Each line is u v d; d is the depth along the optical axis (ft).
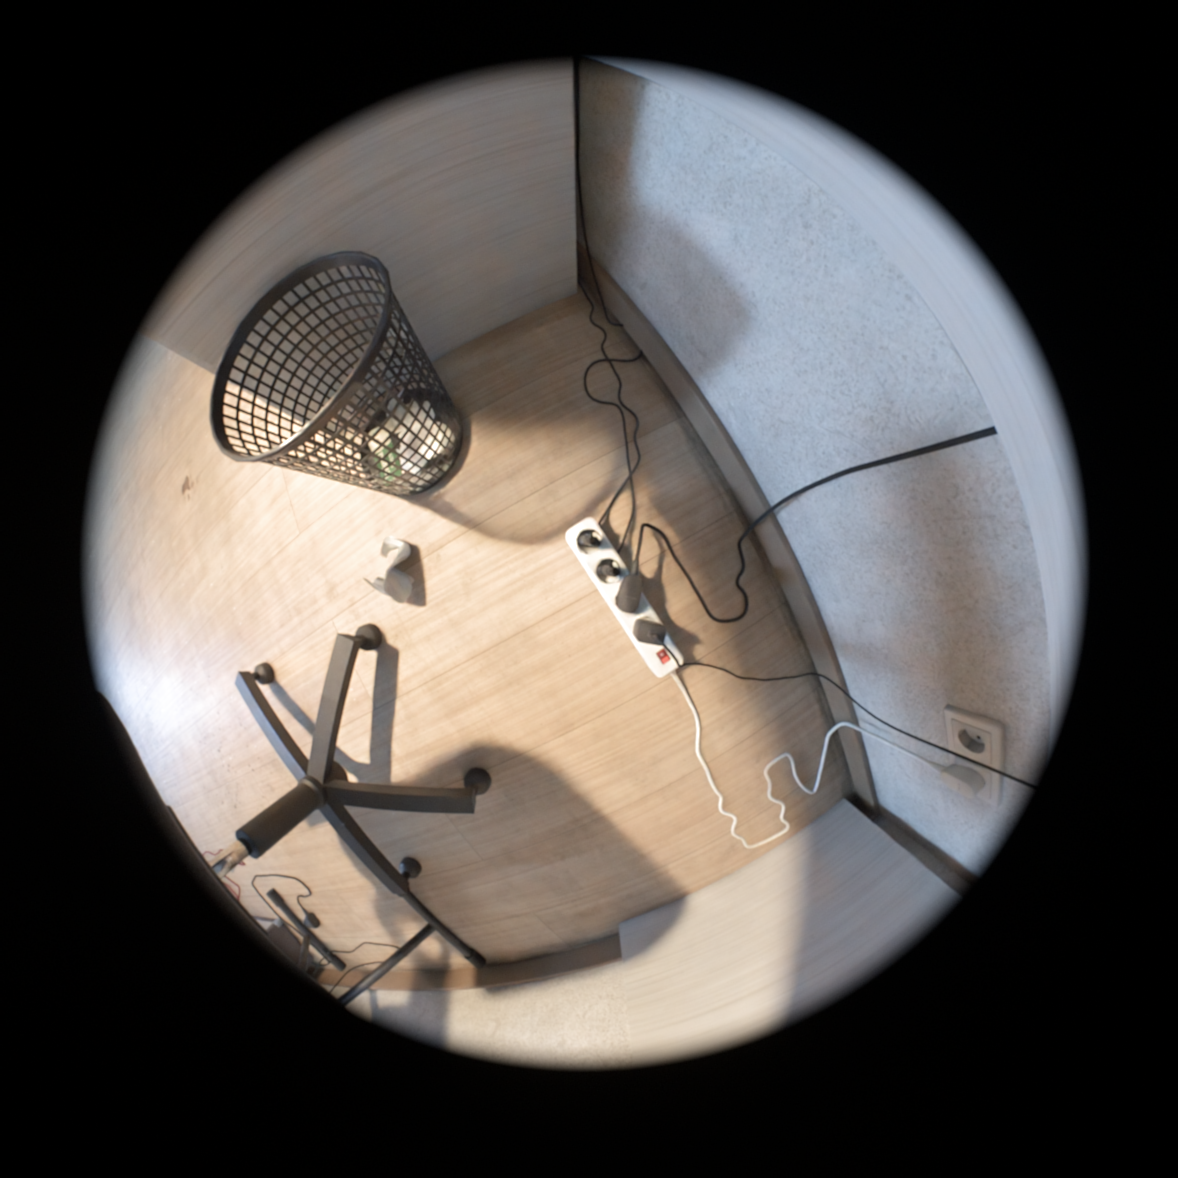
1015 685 0.495
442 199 0.819
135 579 1.633
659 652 1.508
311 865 1.563
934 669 0.832
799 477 1.196
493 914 1.572
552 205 1.057
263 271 0.653
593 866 1.597
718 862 1.599
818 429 0.968
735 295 0.932
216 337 0.717
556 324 1.718
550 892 1.586
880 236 0.245
